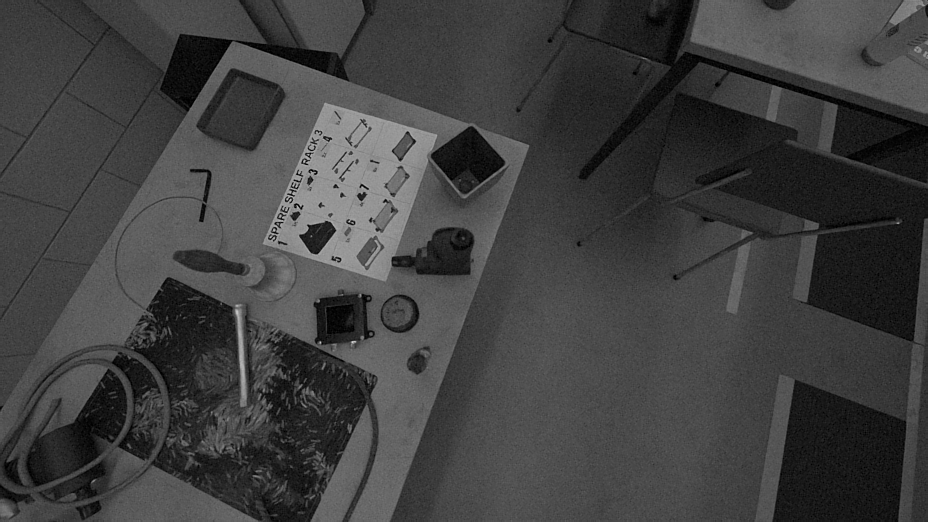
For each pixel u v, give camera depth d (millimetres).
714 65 764
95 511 382
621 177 1427
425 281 465
